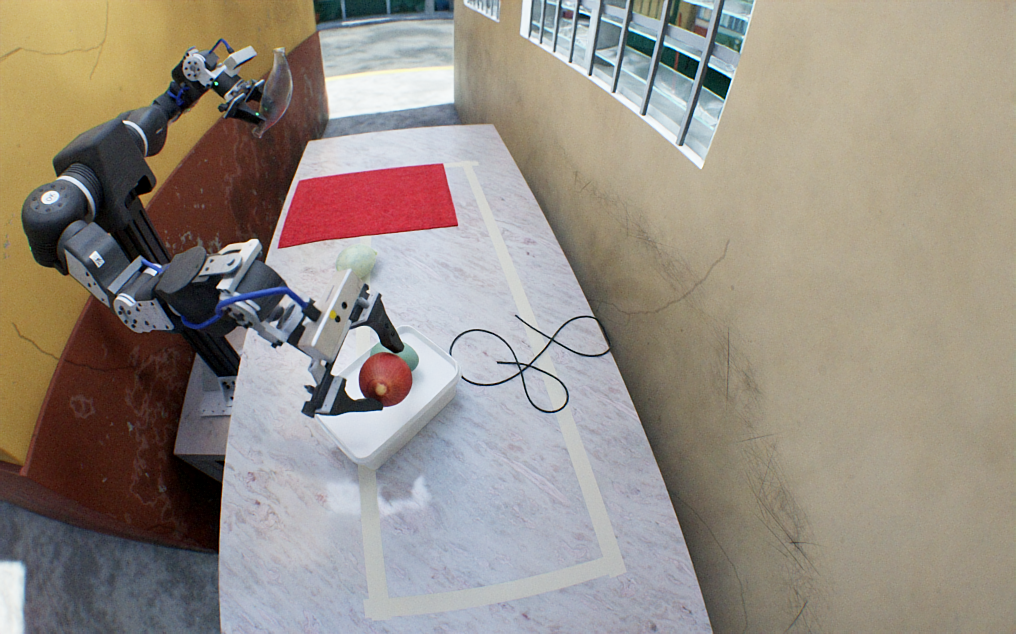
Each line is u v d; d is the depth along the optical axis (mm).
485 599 420
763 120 400
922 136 174
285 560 433
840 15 217
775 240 426
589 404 632
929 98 150
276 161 1922
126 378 675
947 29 93
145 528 593
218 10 1074
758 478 463
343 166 1157
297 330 361
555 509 511
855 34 209
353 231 921
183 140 998
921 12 113
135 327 366
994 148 91
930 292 197
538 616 402
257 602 381
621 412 621
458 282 818
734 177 486
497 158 1202
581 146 1013
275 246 887
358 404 406
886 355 257
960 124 123
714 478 575
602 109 855
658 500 512
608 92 808
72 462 434
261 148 1691
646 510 502
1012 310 94
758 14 337
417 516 500
